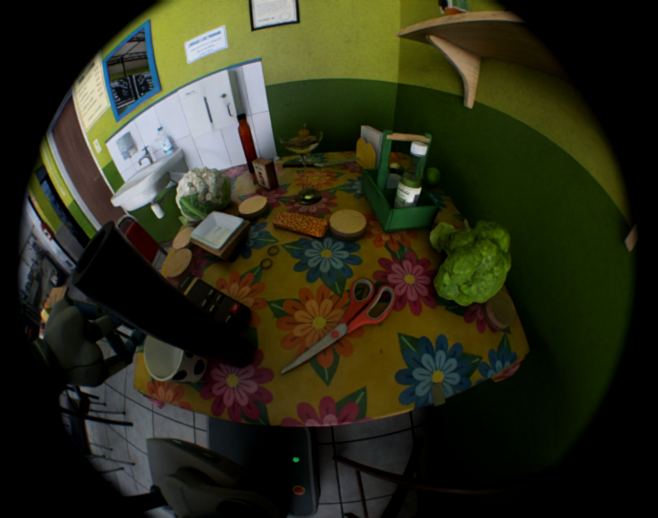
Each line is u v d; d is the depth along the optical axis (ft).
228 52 1.449
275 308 0.963
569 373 0.361
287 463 1.389
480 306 0.890
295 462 1.404
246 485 0.647
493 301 0.826
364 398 0.685
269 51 1.626
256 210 1.360
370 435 2.138
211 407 0.633
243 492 0.455
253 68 1.818
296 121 2.791
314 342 0.852
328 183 1.668
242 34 1.227
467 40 0.411
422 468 1.594
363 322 0.869
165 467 0.471
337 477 1.680
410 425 2.159
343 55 1.819
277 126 2.818
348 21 1.249
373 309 0.941
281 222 1.290
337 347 0.834
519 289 1.030
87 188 2.246
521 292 1.006
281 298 0.998
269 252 1.195
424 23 0.446
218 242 1.176
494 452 0.733
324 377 0.751
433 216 1.189
